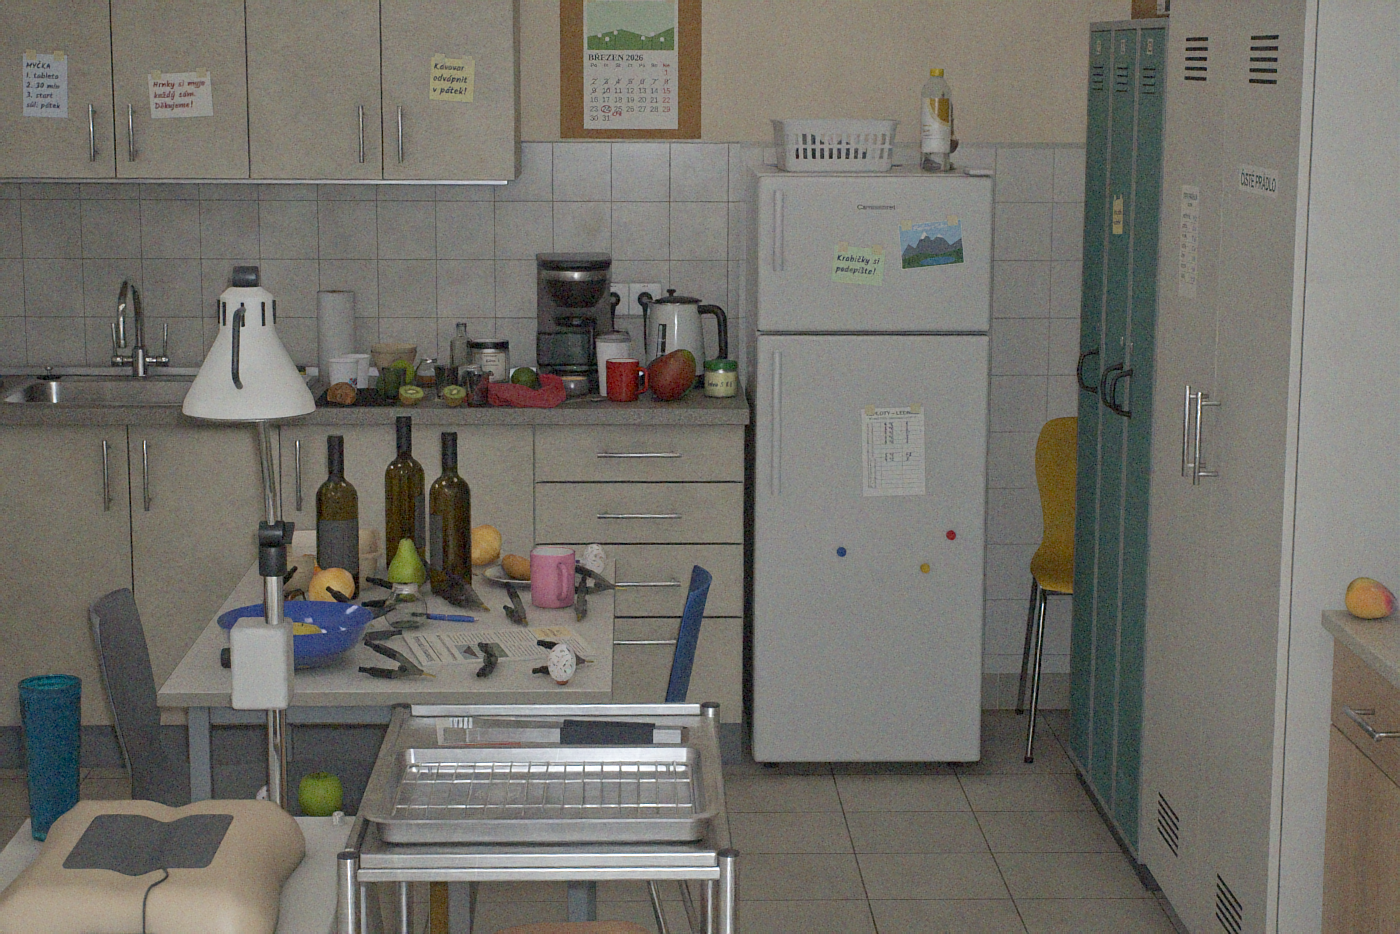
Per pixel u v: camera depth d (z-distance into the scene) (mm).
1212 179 4489
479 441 5877
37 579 5898
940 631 5930
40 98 5949
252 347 3261
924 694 5955
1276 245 4045
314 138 5986
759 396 5825
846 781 5962
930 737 5972
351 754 6063
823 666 5935
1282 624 4034
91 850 2934
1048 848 5468
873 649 5932
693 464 5902
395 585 4244
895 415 5840
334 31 5946
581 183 6350
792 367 5815
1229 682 4362
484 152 6004
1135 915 5047
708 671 5986
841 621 5919
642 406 5874
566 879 2705
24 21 5919
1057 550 6414
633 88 6322
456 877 2700
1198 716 4600
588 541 5924
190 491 5875
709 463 5903
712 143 6344
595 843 2785
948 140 5922
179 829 3022
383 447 5872
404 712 3305
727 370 6011
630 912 5047
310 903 2969
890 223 5767
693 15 6298
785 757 5969
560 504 5908
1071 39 6342
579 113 6329
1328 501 4001
